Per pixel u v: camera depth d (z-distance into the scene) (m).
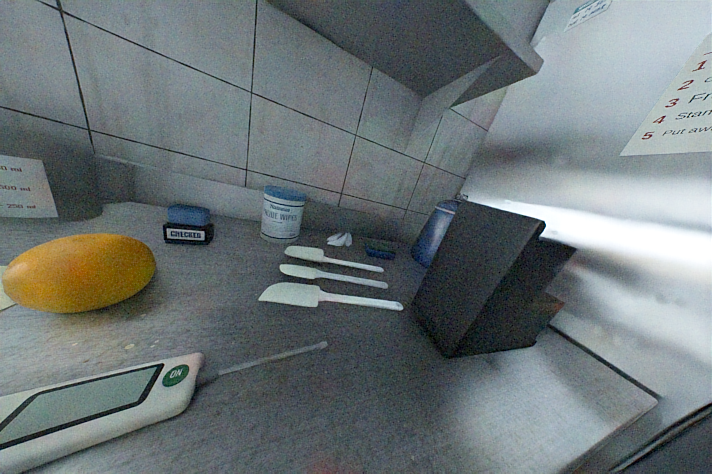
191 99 0.403
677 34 0.346
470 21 0.299
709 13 0.324
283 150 0.497
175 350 0.170
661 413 0.302
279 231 0.416
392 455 0.145
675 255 0.309
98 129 0.378
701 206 0.297
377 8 0.322
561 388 0.260
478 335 0.245
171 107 0.398
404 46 0.386
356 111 0.517
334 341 0.225
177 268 0.267
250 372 0.170
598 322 0.366
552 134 0.480
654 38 0.367
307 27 0.417
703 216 0.295
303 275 0.323
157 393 0.129
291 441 0.137
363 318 0.276
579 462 0.182
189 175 0.437
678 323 0.299
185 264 0.279
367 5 0.322
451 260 0.270
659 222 0.325
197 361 0.153
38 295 0.148
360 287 0.353
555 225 0.445
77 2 0.319
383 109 0.538
